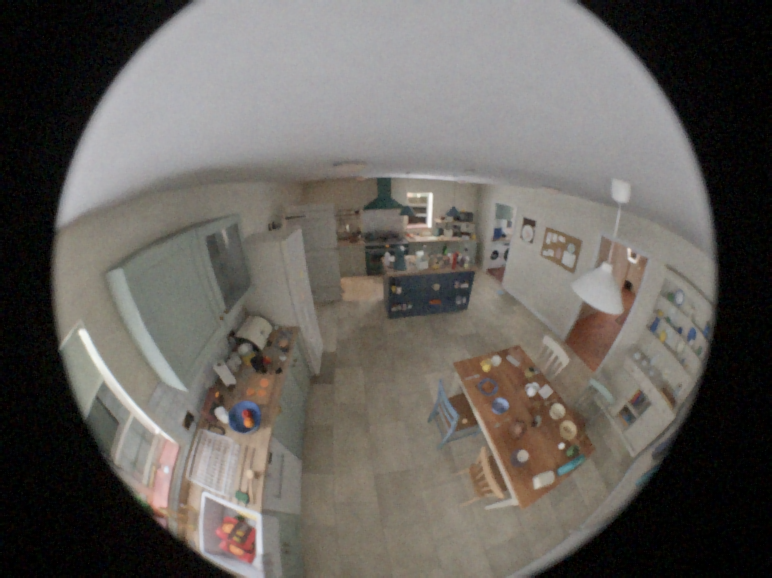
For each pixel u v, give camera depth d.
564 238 2.648
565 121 0.251
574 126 0.250
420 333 3.299
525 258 3.784
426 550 0.520
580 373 1.964
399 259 3.320
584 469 0.686
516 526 0.501
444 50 0.156
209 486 0.418
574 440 0.737
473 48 0.136
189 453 0.532
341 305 4.094
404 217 5.371
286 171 1.680
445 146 0.869
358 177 3.809
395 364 2.705
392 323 3.563
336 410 2.017
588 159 0.418
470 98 0.307
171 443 0.466
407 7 0.076
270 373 1.420
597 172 0.510
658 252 0.815
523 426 0.955
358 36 0.132
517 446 0.909
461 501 0.969
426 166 1.937
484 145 0.726
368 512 0.944
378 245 4.971
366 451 1.565
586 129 0.230
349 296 4.420
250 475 0.612
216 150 0.477
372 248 4.981
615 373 1.225
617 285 0.561
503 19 0.060
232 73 0.136
